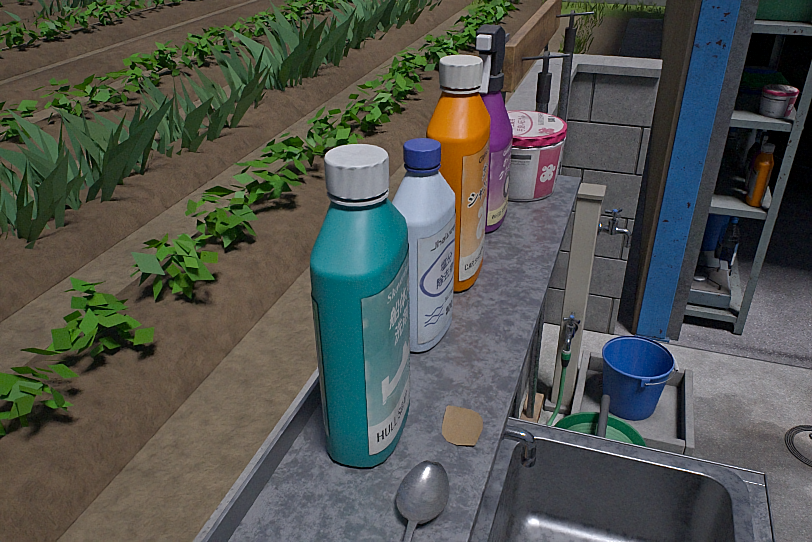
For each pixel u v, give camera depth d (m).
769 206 2.751
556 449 1.349
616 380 2.467
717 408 2.658
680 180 2.660
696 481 1.276
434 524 0.511
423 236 0.620
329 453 0.565
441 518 0.515
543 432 1.361
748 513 1.187
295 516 0.518
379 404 0.526
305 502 0.530
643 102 2.543
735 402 2.686
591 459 1.333
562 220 0.943
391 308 0.499
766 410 2.645
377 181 0.467
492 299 0.774
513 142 0.944
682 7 3.405
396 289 0.502
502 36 0.818
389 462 0.564
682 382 2.679
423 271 0.638
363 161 0.461
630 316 3.202
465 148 0.694
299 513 0.521
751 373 2.837
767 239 2.816
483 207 0.772
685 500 1.305
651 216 2.986
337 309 0.478
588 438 1.346
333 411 0.531
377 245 0.472
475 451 0.574
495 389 0.641
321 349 0.507
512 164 0.961
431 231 0.623
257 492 0.533
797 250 3.728
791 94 2.582
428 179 0.619
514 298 0.775
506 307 0.760
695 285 3.101
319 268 0.469
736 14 2.326
